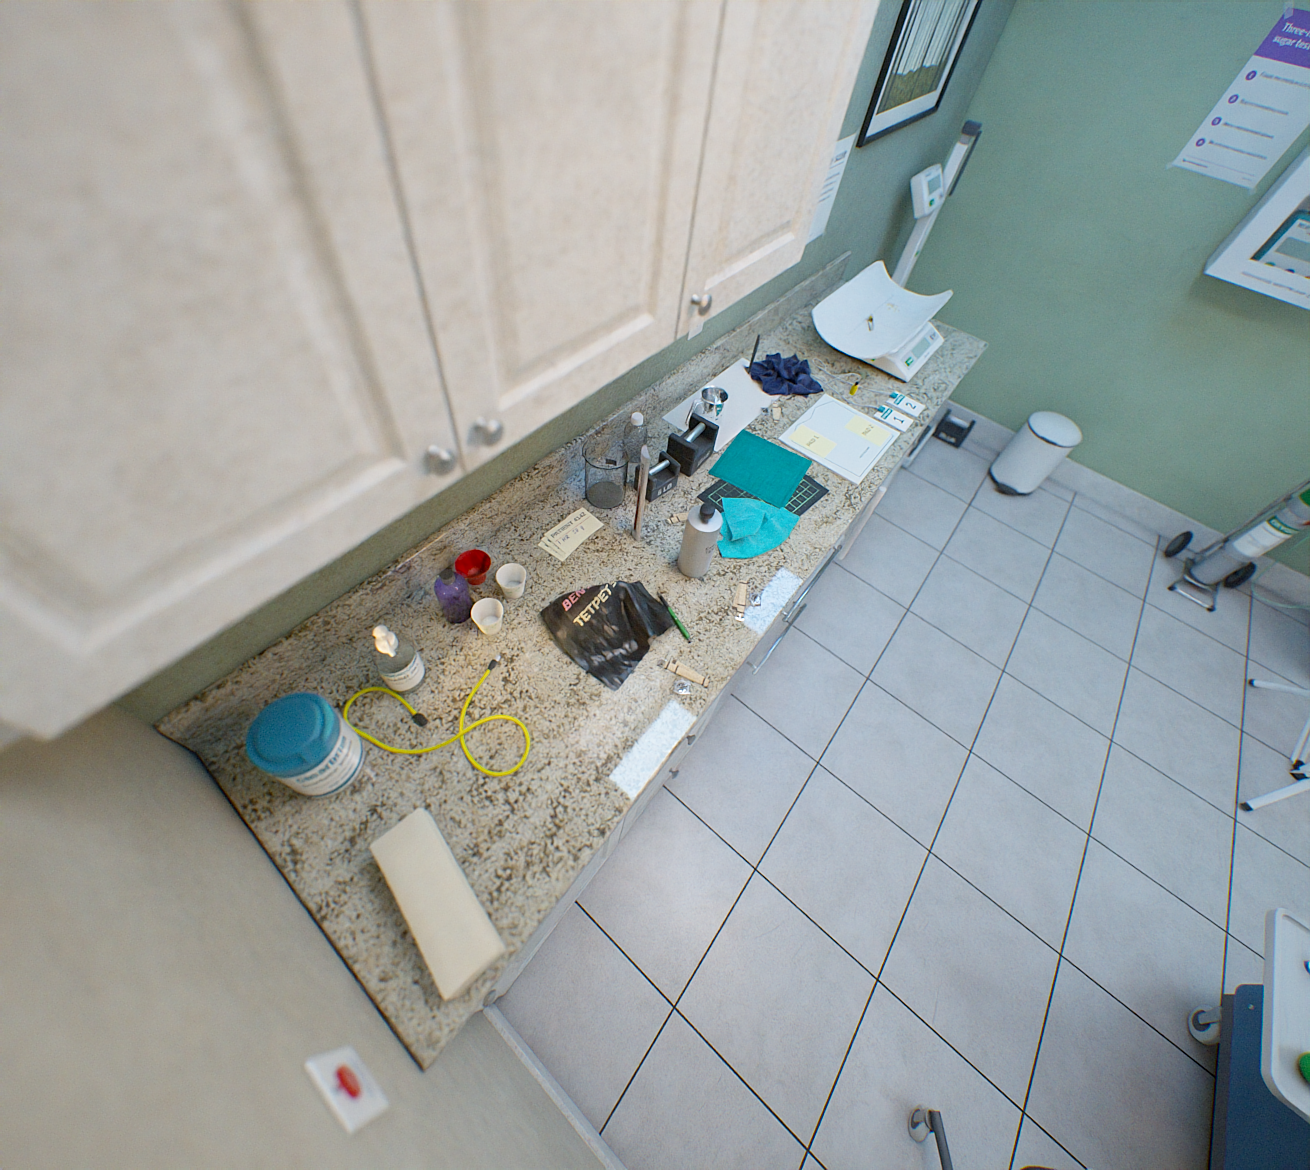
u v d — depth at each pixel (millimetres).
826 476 1491
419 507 1053
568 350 651
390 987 763
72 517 346
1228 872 1842
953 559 2580
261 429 410
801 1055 1454
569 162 497
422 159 394
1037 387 2812
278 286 367
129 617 412
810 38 678
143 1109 320
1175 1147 1416
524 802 924
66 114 257
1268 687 2235
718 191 701
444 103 385
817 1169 1330
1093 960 1650
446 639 1090
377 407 485
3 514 319
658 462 1399
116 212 288
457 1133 672
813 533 1359
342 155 354
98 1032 334
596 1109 1356
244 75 303
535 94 435
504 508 1240
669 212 646
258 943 603
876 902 1688
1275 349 2199
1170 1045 1543
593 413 1355
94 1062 316
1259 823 1954
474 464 619
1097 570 2627
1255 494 2497
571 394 691
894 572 2497
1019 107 2274
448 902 780
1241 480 2500
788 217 896
